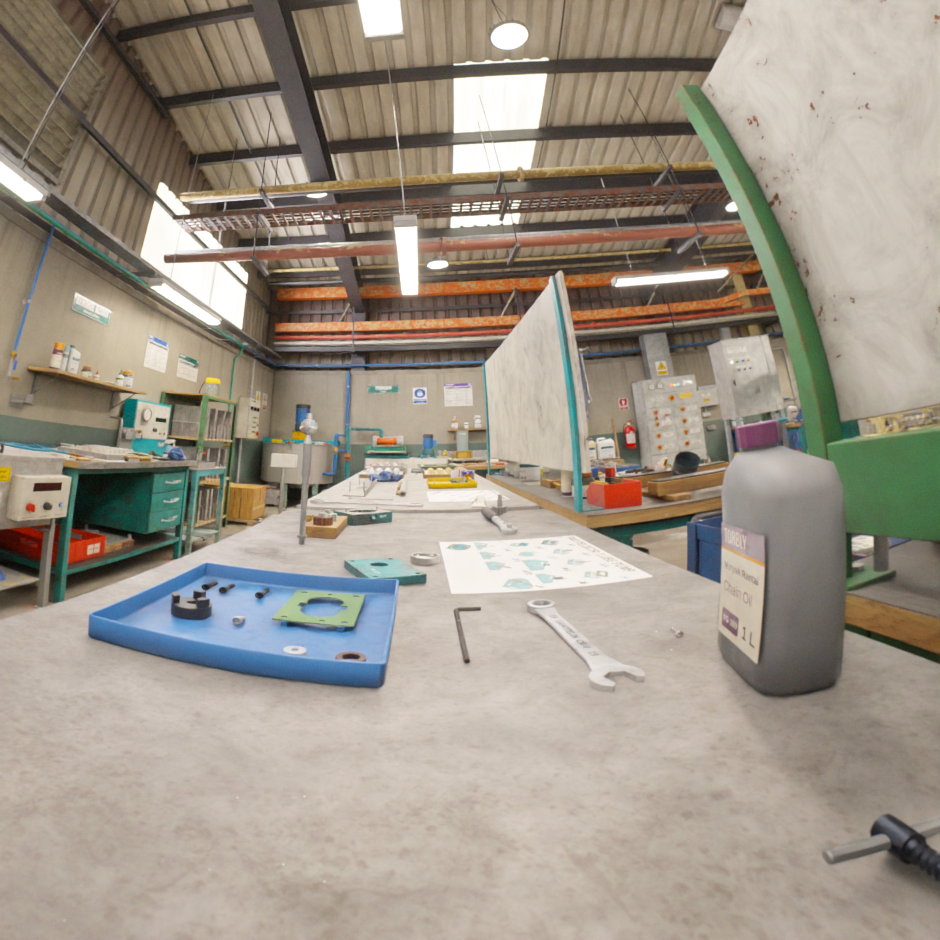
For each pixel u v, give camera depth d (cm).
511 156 545.2
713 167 372.7
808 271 37.6
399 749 14.6
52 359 267.6
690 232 344.6
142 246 463.8
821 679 9.1
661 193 375.4
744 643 14.9
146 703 19.1
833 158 32.6
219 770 12.5
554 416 126.2
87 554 196.4
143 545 244.3
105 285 356.8
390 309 800.6
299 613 37.9
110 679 21.7
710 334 644.4
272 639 32.1
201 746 14.8
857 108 28.1
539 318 147.3
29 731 13.2
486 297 784.6
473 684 22.2
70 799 8.4
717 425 543.3
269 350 713.4
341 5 406.2
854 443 24.9
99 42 405.5
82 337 321.5
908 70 20.8
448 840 6.7
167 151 529.5
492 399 237.5
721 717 10.4
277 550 69.9
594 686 18.3
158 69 481.5
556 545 64.1
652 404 565.3
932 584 12.2
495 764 11.9
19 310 265.5
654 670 18.3
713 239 639.7
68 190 358.7
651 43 387.5
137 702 19.1
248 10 402.6
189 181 584.6
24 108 310.4
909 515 15.8
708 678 14.9
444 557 63.8
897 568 17.2
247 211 459.8
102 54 407.4
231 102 518.4
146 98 489.2
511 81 453.2
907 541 21.9
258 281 818.0
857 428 265.5
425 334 737.4
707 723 10.3
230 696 21.4
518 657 25.7
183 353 471.3
